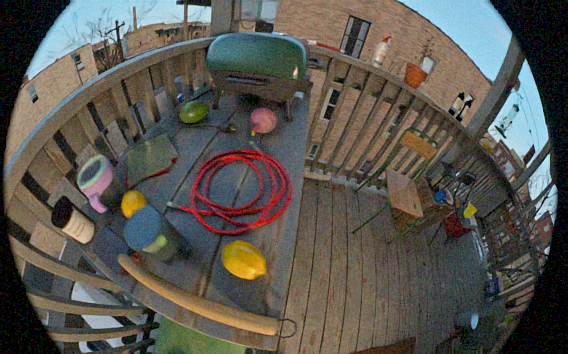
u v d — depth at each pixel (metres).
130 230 0.131
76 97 0.125
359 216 1.335
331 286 0.937
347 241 1.169
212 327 0.165
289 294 0.882
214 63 0.355
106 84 0.195
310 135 1.174
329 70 0.779
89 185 0.156
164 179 0.308
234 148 0.397
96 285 0.222
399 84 0.689
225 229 0.284
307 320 0.780
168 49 0.342
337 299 0.881
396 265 1.060
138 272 0.148
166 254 0.159
